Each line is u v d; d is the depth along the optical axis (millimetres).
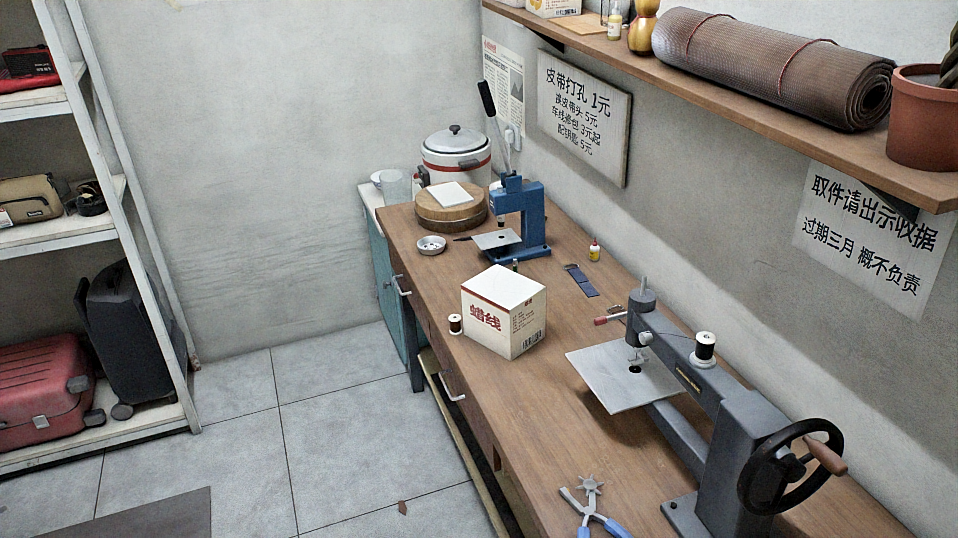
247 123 2333
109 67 2107
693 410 1322
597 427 1295
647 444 1252
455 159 2300
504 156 1709
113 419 2331
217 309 2636
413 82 2466
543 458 1235
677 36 1126
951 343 940
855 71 844
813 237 1137
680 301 1577
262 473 2220
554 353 1493
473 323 1521
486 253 1865
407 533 1995
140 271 2032
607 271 1775
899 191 758
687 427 1137
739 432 929
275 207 2515
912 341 999
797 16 1071
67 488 2204
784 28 1102
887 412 1072
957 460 971
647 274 1695
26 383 2177
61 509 2132
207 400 2541
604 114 1690
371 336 2837
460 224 1980
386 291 2568
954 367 943
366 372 2637
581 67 1788
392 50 2384
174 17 2102
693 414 1313
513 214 2084
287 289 2699
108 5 2027
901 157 790
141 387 2278
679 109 1419
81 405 2266
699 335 1019
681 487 1164
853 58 861
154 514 2093
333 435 2353
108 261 2399
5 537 2050
